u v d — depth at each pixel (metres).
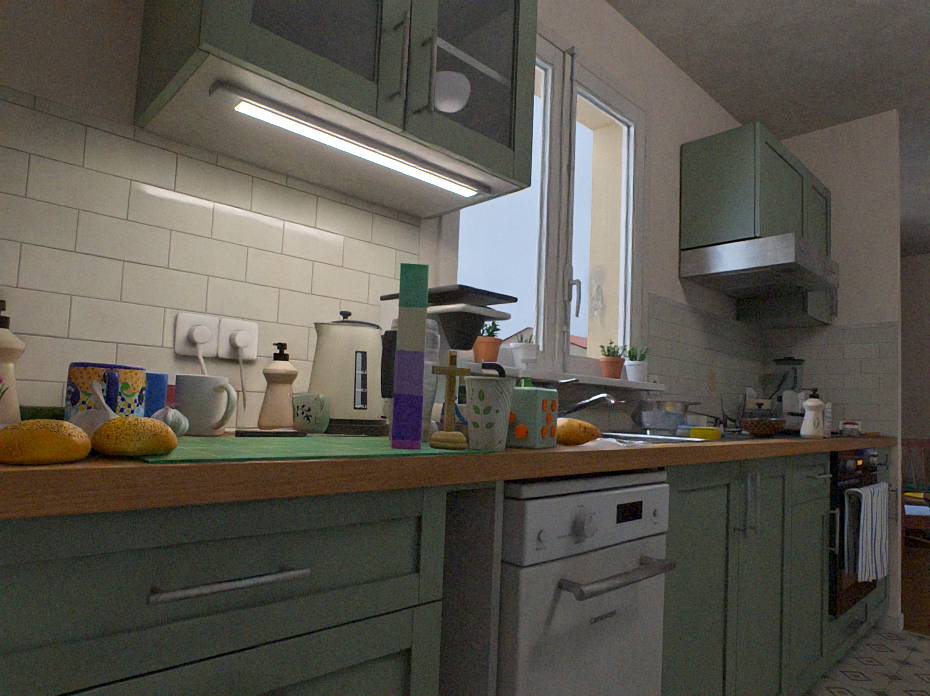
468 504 0.931
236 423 1.180
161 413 0.806
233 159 1.183
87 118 1.004
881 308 2.799
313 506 0.657
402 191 1.335
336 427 1.055
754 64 2.514
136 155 1.057
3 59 0.927
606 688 1.025
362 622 0.698
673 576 1.235
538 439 0.945
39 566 0.485
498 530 0.893
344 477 0.651
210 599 0.583
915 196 3.892
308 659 0.648
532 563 0.885
